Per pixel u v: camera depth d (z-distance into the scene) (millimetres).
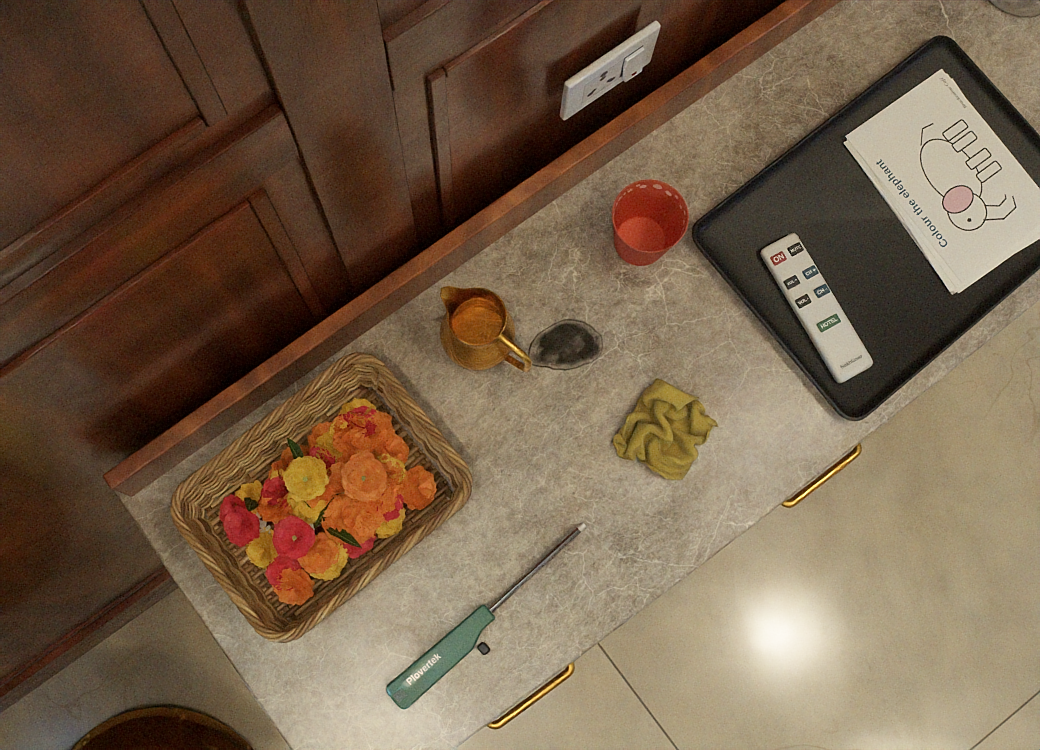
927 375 1420
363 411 1375
